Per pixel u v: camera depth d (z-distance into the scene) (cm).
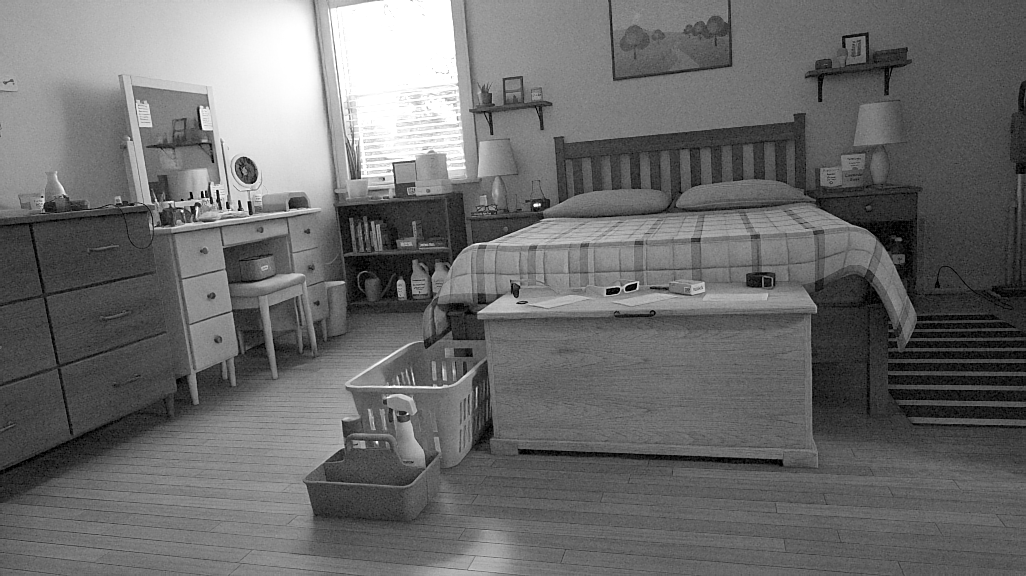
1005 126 363.2
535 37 423.6
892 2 367.4
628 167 422.0
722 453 191.7
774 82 390.6
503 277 244.0
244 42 389.8
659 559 149.2
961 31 361.1
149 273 262.3
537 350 203.0
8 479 224.5
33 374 216.7
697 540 155.4
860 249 207.0
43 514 196.5
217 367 348.2
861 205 353.4
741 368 187.2
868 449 194.2
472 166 448.2
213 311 295.1
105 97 299.3
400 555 159.4
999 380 238.1
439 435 201.7
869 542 149.0
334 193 476.6
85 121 289.3
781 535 154.6
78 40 287.4
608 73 415.3
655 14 401.1
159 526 183.4
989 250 375.6
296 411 268.9
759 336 184.3
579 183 427.9
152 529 182.1
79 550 174.2
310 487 180.1
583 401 201.8
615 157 418.8
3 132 255.8
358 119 470.6
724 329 186.6
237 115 382.0
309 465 215.5
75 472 225.7
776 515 163.2
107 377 240.7
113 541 177.3
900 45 370.0
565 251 239.1
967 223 376.2
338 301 396.3
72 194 282.3
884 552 144.9
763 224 266.8
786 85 389.1
